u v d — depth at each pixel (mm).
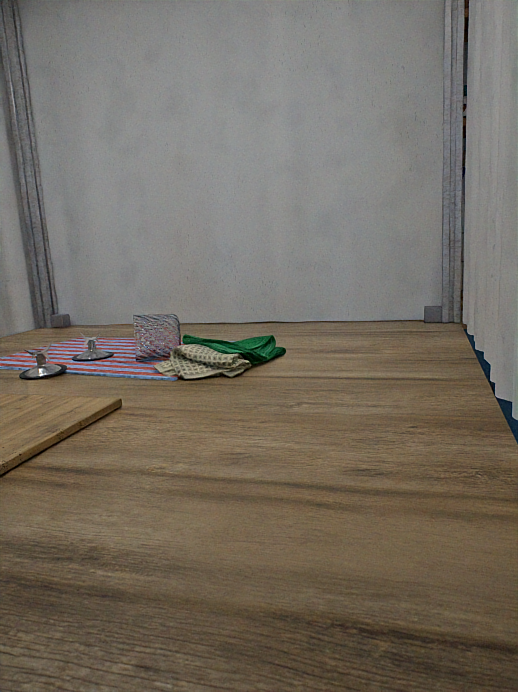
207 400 715
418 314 1290
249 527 388
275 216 1344
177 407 691
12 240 1457
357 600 303
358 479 455
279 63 1260
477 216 951
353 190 1266
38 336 1379
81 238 1499
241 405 684
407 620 285
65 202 1501
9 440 566
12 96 1421
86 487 470
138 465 512
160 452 541
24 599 321
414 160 1224
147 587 326
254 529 385
